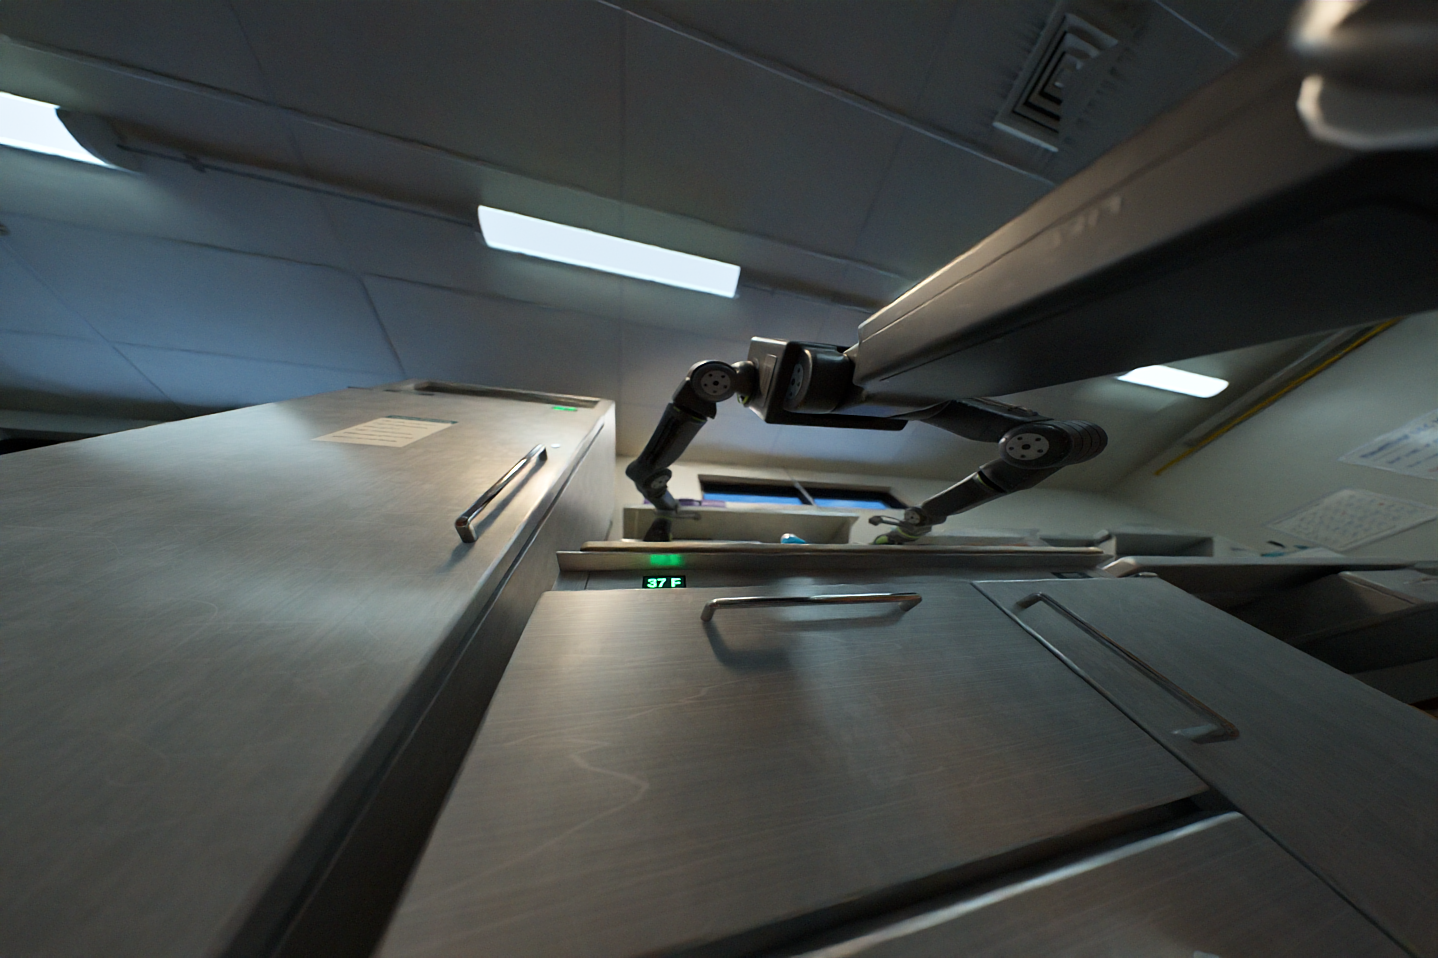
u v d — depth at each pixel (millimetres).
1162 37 1278
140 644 255
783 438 2467
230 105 1095
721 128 1287
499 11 1040
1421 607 904
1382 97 79
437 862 186
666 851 204
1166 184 129
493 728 248
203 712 224
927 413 480
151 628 267
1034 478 473
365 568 355
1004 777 274
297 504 431
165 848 172
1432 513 2135
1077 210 156
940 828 236
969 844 231
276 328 1548
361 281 1467
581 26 1081
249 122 1124
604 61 1136
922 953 184
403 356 1709
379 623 302
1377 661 1160
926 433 2639
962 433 544
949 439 2720
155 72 1032
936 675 356
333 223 1323
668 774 239
